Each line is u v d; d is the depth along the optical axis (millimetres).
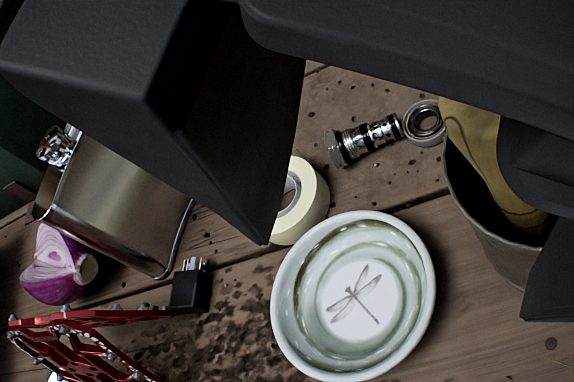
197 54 55
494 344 247
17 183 513
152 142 60
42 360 336
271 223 117
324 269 306
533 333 238
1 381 447
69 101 54
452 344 258
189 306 339
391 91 352
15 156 478
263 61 76
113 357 294
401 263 282
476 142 156
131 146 65
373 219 290
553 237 108
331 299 296
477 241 276
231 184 78
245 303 338
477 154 162
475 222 202
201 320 350
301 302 302
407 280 276
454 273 275
